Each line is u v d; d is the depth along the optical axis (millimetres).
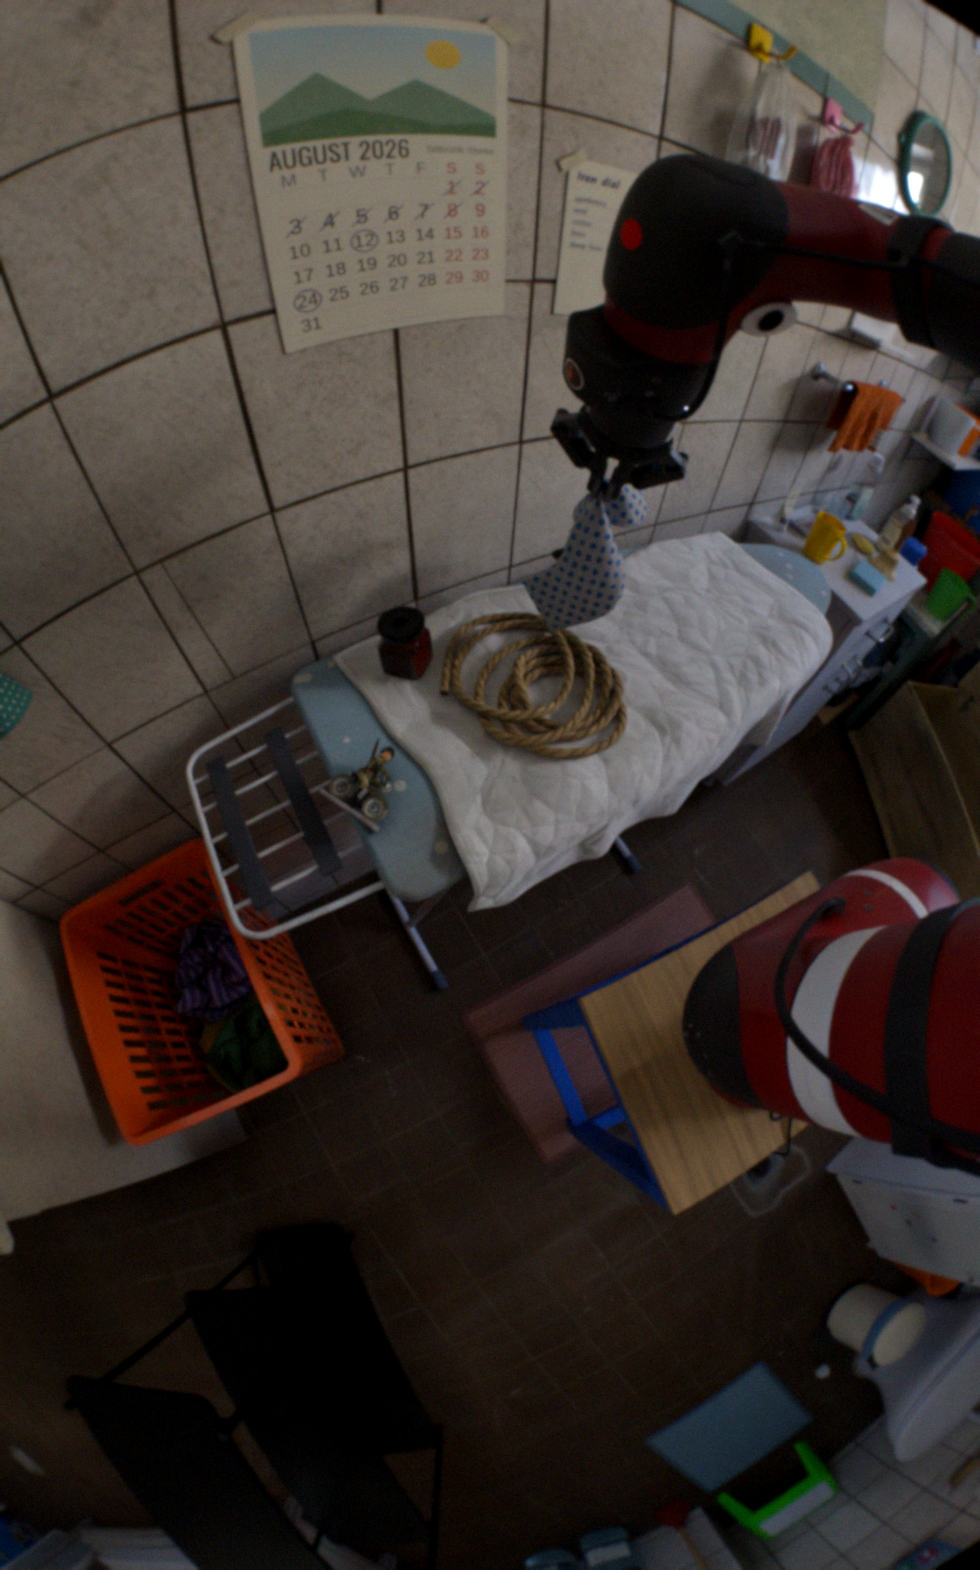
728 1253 865
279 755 564
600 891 1368
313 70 98
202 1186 967
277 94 110
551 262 333
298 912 1337
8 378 204
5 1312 594
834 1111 153
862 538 879
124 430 306
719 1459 451
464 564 666
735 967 275
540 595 565
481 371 428
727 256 127
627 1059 559
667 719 566
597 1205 972
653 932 1305
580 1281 867
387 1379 688
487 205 260
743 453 713
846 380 560
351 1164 1029
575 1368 727
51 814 591
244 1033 916
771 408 635
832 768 1558
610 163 233
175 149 123
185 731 638
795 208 104
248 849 510
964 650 1600
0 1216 288
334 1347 732
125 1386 228
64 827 627
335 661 617
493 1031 1192
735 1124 508
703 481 737
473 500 579
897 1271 710
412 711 577
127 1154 603
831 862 1390
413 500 538
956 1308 439
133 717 565
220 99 97
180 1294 792
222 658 580
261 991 682
